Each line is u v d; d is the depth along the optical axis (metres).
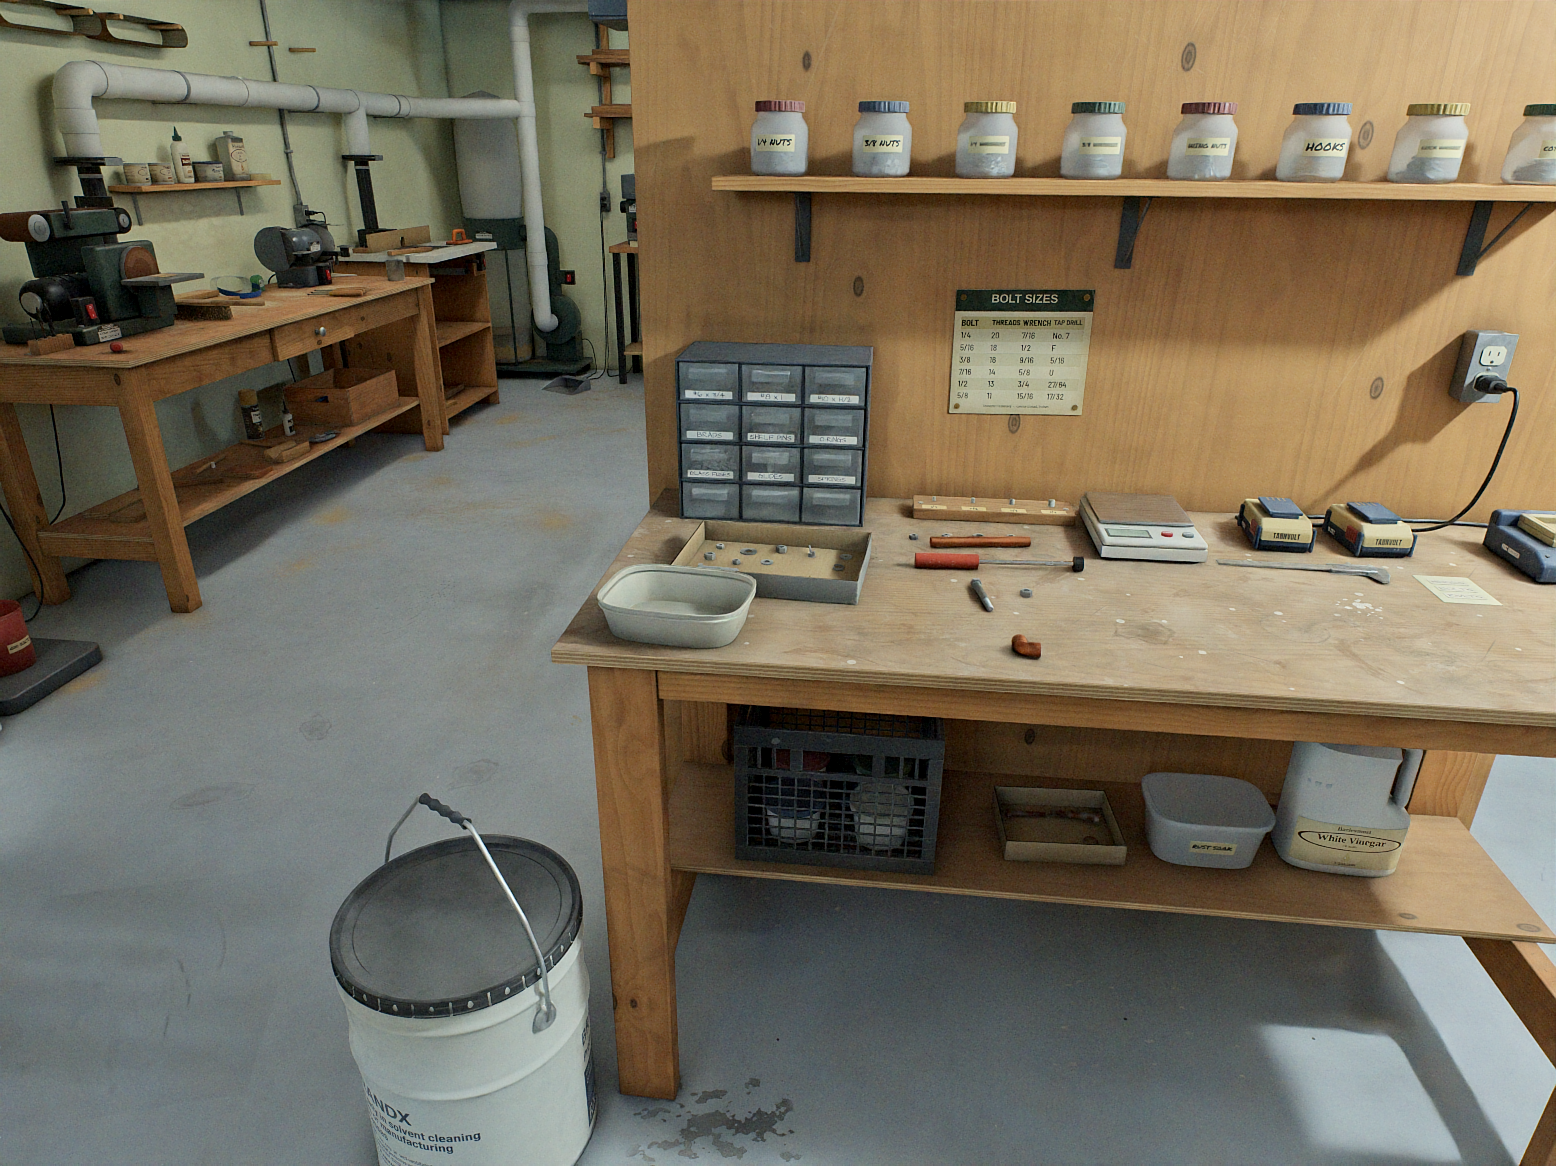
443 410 5.054
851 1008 1.718
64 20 3.290
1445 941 1.876
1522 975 1.504
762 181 1.421
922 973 1.792
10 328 2.976
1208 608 1.327
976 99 1.482
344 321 3.909
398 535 3.787
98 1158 1.453
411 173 5.683
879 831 1.663
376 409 4.453
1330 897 1.601
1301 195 1.350
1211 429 1.634
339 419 4.276
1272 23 1.402
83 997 1.726
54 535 3.090
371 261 4.793
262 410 4.444
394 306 4.335
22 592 3.248
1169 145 1.477
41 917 1.904
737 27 1.480
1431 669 1.175
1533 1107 1.550
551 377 6.411
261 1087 1.564
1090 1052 1.638
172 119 3.801
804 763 1.796
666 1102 1.546
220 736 2.491
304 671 2.802
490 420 5.390
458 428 5.232
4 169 3.099
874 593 1.363
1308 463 1.638
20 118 3.146
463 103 5.495
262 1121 1.510
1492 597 1.365
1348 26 1.393
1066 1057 1.629
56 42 3.264
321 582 3.374
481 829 2.160
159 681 2.743
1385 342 1.551
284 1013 1.698
